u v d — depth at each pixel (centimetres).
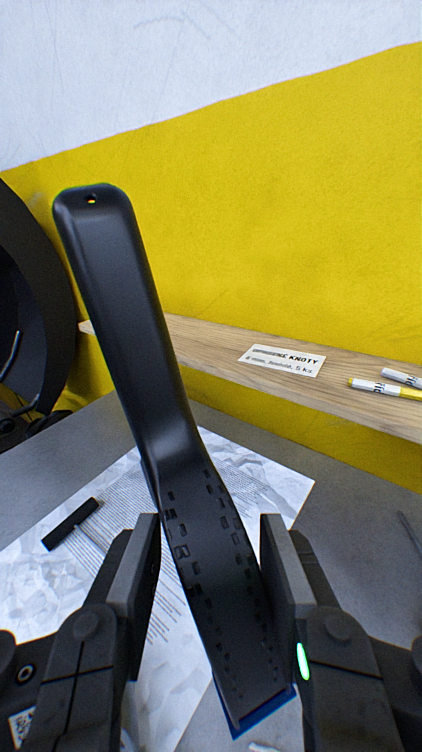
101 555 42.7
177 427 9.4
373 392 36.5
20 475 57.0
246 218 48.0
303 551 8.8
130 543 8.6
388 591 36.6
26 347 114.0
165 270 64.4
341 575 38.5
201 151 47.8
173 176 53.0
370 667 5.3
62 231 7.6
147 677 31.3
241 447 59.7
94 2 48.1
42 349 107.1
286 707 28.8
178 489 8.6
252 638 8.1
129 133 54.8
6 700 5.3
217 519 8.0
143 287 8.3
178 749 27.0
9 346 118.9
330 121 36.1
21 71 65.2
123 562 7.9
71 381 128.4
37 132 70.8
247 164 44.3
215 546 7.7
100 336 8.4
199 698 29.7
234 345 51.2
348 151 36.3
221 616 7.6
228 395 69.4
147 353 8.7
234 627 7.8
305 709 6.1
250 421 68.6
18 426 215.3
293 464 55.0
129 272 8.1
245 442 60.9
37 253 80.2
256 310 54.5
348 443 54.6
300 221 43.2
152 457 9.1
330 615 6.1
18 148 78.3
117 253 7.9
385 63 31.3
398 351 42.6
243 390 65.6
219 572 7.6
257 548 42.1
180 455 9.2
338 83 34.2
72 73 56.9
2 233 72.7
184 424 9.5
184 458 9.1
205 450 9.5
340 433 54.8
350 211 38.9
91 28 50.4
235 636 7.9
